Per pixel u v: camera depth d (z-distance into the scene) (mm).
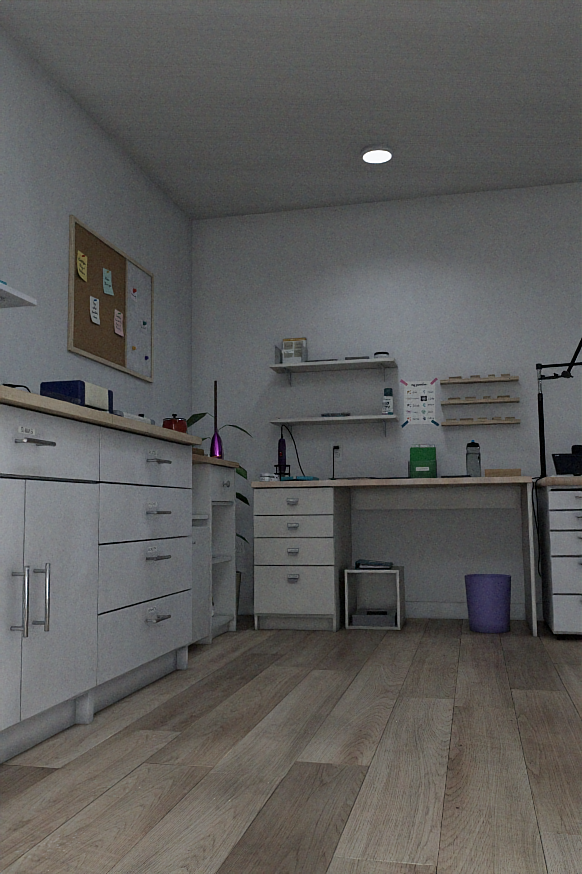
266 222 4870
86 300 3547
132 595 2554
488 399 4394
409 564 4480
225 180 4391
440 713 2353
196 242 4964
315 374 4709
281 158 4126
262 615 4057
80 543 2229
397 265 4657
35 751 2020
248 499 4731
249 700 2542
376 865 1350
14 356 2988
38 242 3184
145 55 3184
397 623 4006
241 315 4850
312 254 4783
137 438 2633
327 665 3104
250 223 4893
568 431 4352
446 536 4448
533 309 4456
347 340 4684
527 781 1757
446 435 4501
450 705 2448
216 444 3976
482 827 1505
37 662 1992
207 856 1392
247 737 2125
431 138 3922
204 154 4070
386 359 4398
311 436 4679
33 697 1969
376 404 4609
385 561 4513
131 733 2177
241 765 1890
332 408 4666
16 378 2997
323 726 2225
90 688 2259
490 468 4428
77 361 3468
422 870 1329
